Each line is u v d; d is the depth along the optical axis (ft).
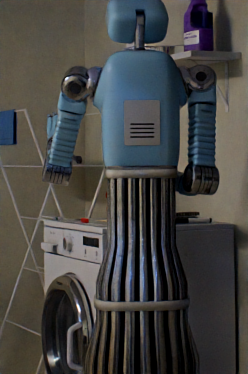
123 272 10.761
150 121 10.912
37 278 16.858
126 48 14.367
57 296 13.132
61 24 17.271
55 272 13.460
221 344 12.645
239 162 12.809
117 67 10.961
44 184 16.995
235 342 12.815
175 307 10.676
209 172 10.915
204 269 12.609
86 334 12.233
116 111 10.907
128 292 10.634
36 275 16.854
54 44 17.202
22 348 16.691
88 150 17.184
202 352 12.535
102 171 16.642
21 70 16.946
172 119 10.966
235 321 12.825
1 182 16.705
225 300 12.701
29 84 16.988
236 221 12.847
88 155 17.180
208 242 12.651
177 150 10.984
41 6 17.147
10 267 16.686
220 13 13.303
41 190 16.969
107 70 10.989
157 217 10.819
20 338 16.687
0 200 16.682
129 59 10.991
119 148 10.876
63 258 13.213
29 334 16.751
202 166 10.943
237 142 12.861
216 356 12.608
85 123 17.323
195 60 12.914
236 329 12.799
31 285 16.811
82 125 17.321
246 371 12.570
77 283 12.639
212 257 12.662
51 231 13.581
